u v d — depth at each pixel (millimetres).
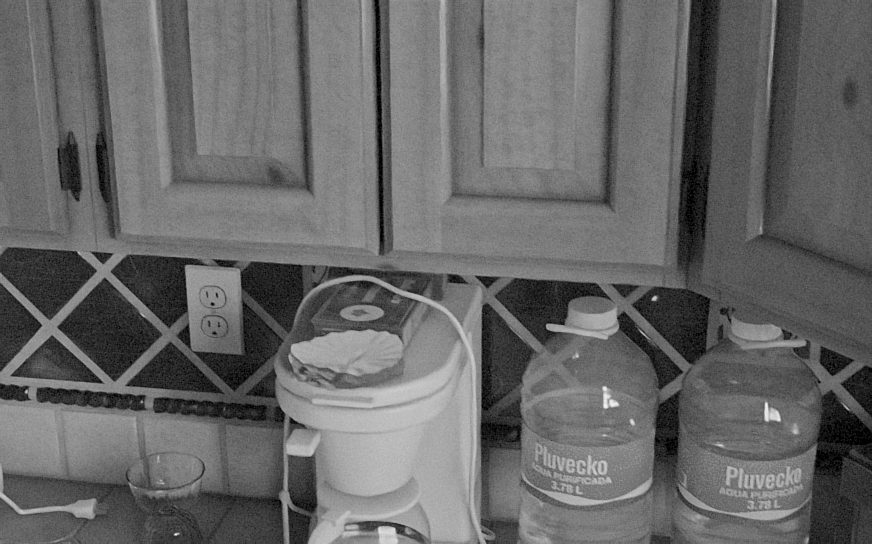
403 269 1311
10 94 1303
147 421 1787
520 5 1182
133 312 1734
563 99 1203
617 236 1236
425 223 1267
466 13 1201
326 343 1380
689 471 1506
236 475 1787
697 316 1591
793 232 1124
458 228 1263
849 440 1607
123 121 1290
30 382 1804
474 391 1465
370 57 1231
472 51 1210
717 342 1599
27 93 1299
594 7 1177
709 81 1184
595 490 1504
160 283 1712
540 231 1248
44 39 1286
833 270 1086
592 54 1191
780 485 1467
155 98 1276
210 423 1770
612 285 1597
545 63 1195
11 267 1745
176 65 1270
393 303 1452
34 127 1310
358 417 1345
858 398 1588
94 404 1784
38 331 1773
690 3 1162
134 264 1709
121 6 1251
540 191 1246
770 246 1138
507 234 1256
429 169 1248
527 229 1250
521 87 1207
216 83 1260
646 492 1544
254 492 1791
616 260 1244
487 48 1200
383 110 1245
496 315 1639
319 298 1556
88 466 1829
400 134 1242
